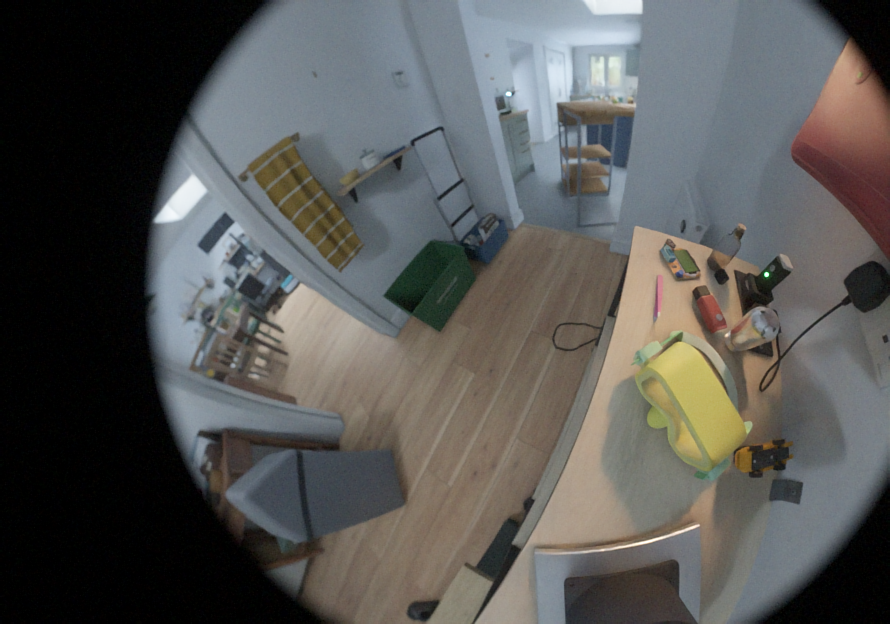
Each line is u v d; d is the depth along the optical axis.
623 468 0.158
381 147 0.782
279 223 0.428
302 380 1.060
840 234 0.094
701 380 0.136
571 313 1.248
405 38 0.496
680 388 0.138
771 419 0.136
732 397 0.171
